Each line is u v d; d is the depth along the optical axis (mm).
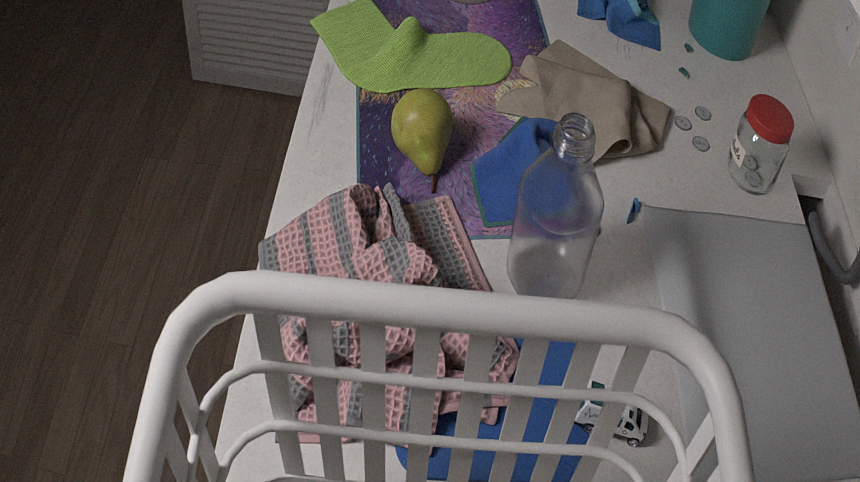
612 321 434
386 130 857
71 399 1615
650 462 632
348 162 824
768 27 1083
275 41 2162
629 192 830
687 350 428
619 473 624
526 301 437
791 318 736
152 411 374
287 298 429
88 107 2224
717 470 402
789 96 977
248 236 1957
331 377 470
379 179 810
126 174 2060
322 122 860
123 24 2499
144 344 1730
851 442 644
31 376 1636
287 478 552
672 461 633
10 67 2338
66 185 2018
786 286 762
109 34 2461
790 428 654
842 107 866
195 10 2120
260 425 503
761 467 628
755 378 688
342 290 432
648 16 1036
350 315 433
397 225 733
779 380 688
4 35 2454
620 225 799
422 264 638
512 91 902
